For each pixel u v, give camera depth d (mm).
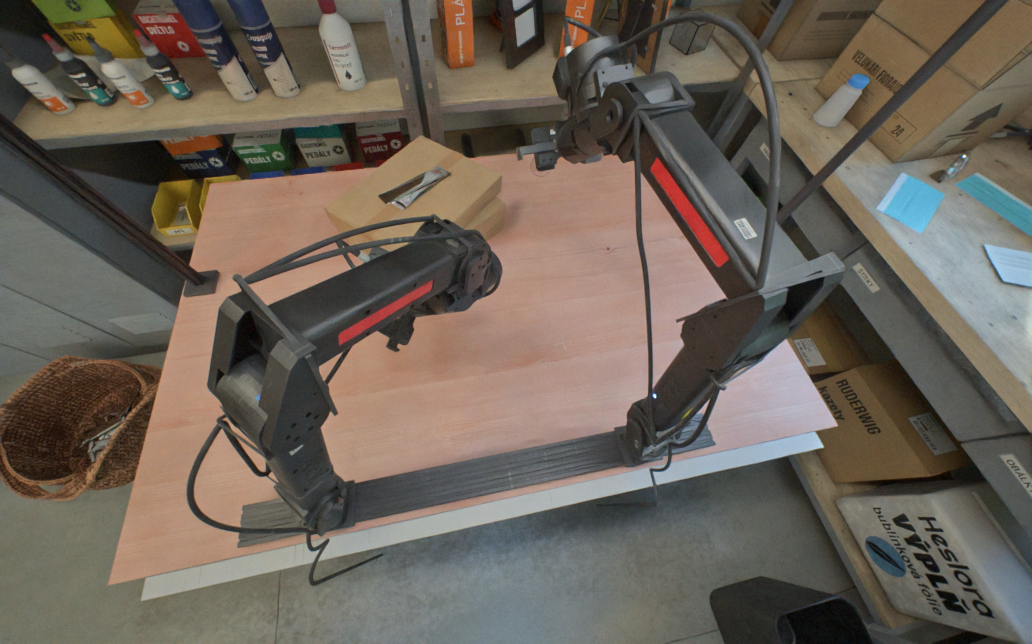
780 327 340
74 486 1110
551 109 1483
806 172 952
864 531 1079
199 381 708
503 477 632
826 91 1000
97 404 1404
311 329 288
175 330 756
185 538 588
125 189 1132
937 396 776
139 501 610
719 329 329
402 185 763
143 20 898
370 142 1293
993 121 832
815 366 1238
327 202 938
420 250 401
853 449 1113
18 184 846
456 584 1191
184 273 760
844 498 1136
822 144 914
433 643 1120
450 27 918
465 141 1371
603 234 925
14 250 940
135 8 979
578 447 659
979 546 861
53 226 910
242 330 309
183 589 560
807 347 1271
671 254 903
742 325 303
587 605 1179
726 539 1283
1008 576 835
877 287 853
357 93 935
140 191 1188
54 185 925
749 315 294
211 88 921
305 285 819
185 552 579
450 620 1147
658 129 345
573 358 762
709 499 1341
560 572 1218
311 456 391
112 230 1065
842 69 954
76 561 1179
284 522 587
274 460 350
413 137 994
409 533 606
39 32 950
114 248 1062
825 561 1263
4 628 1096
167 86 861
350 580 1185
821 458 1224
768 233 260
